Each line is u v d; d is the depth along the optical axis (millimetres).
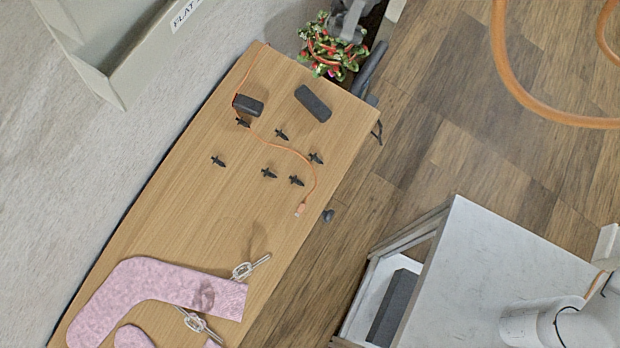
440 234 870
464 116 1823
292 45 1319
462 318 821
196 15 553
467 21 1957
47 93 459
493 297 835
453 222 869
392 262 1495
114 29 501
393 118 1794
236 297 792
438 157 1766
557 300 662
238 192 850
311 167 869
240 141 876
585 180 1798
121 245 807
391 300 1362
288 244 832
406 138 1776
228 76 910
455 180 1747
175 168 853
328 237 1654
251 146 875
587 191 1785
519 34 1970
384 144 1762
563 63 1954
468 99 1846
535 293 842
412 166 1748
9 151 442
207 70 864
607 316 514
